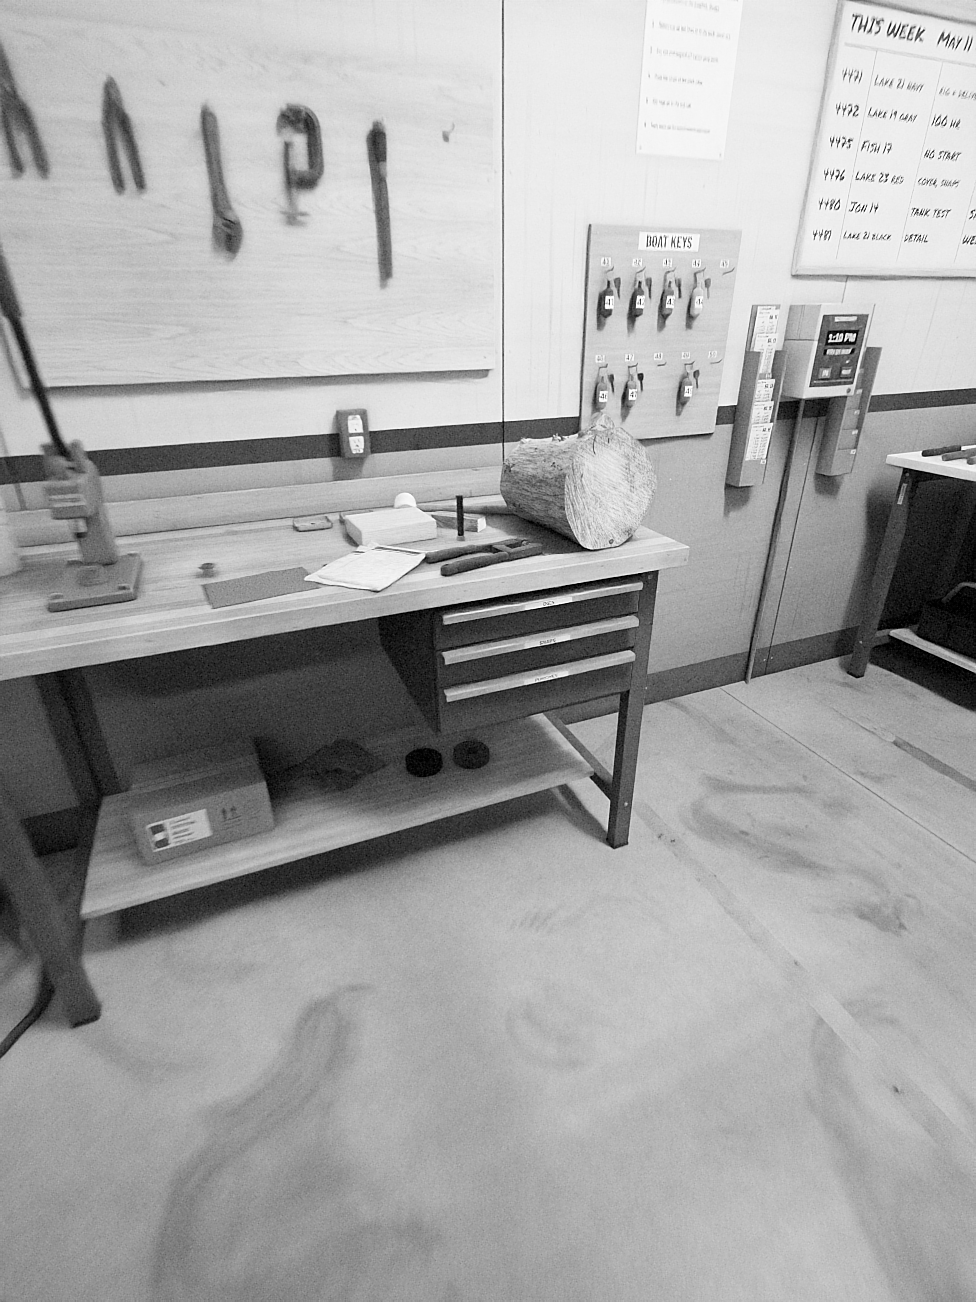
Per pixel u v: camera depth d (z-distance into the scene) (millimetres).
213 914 1667
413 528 1487
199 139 1327
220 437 1588
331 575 1273
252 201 1403
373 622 1951
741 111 1738
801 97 1783
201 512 1616
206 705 1860
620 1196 1119
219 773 1626
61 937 1298
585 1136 1202
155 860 1552
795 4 1677
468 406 1788
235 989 1478
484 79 1470
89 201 1303
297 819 1690
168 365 1468
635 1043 1355
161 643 1093
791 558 2513
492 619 1356
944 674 2729
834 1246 1055
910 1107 1238
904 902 1671
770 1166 1156
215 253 1416
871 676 2722
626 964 1522
